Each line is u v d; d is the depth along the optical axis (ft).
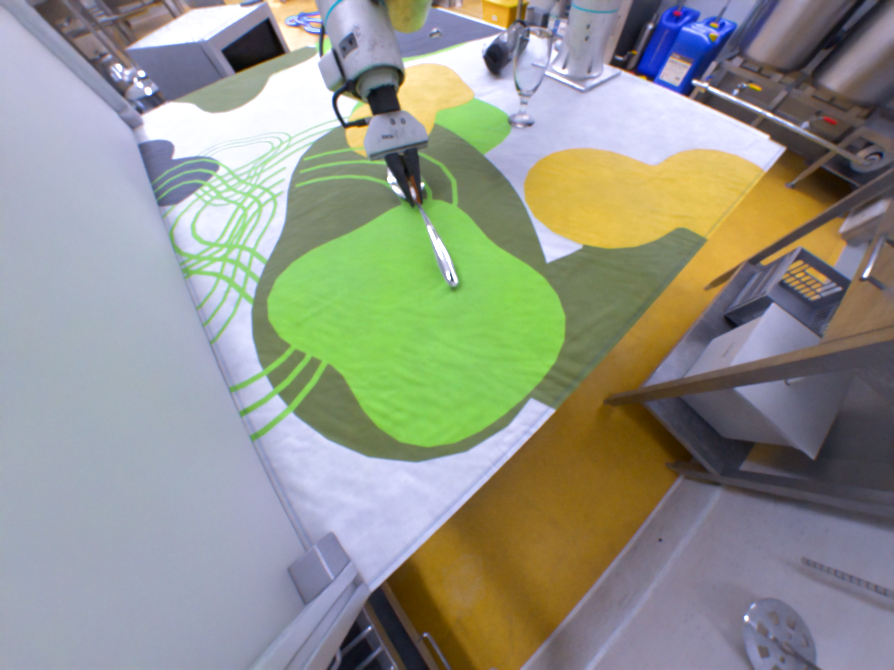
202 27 2.674
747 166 1.545
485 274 1.230
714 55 5.453
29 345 0.509
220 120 1.978
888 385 1.111
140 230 1.202
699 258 4.449
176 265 1.301
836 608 1.318
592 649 2.145
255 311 1.191
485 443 0.936
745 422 2.134
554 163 1.562
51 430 0.457
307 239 1.363
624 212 1.379
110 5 6.808
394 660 1.589
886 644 1.086
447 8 10.477
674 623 1.902
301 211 1.456
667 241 1.292
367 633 1.613
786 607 1.285
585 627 2.376
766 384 1.979
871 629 1.159
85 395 0.553
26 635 0.289
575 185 1.474
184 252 1.370
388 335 1.118
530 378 1.027
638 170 1.527
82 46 7.657
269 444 0.950
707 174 1.511
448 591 2.725
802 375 1.298
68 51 1.591
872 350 1.004
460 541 2.919
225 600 0.525
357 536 0.827
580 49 1.835
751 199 5.067
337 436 0.958
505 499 3.082
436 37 2.504
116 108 1.944
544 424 3.418
